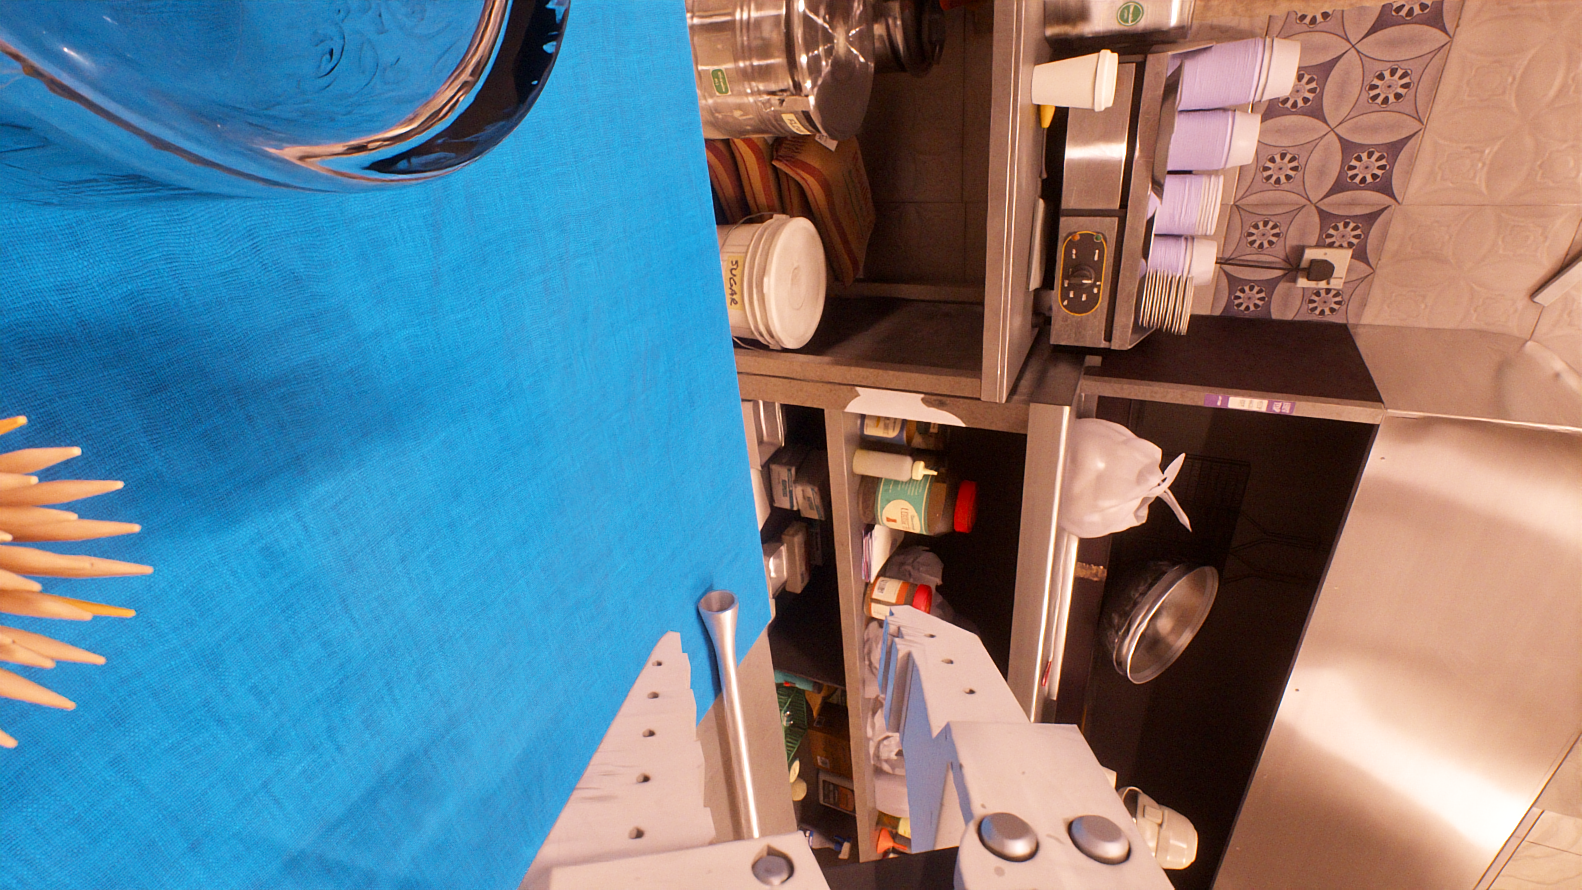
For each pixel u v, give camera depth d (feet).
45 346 0.416
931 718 0.361
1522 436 3.964
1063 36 4.045
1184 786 8.114
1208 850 8.434
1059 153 5.293
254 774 0.558
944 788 0.307
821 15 3.762
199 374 0.488
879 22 4.517
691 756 0.330
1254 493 6.186
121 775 0.478
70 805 0.455
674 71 0.904
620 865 0.242
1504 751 4.871
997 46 3.618
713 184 5.623
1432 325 5.114
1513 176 4.458
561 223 0.771
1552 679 4.505
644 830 0.284
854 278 6.118
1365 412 4.237
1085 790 0.273
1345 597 4.828
